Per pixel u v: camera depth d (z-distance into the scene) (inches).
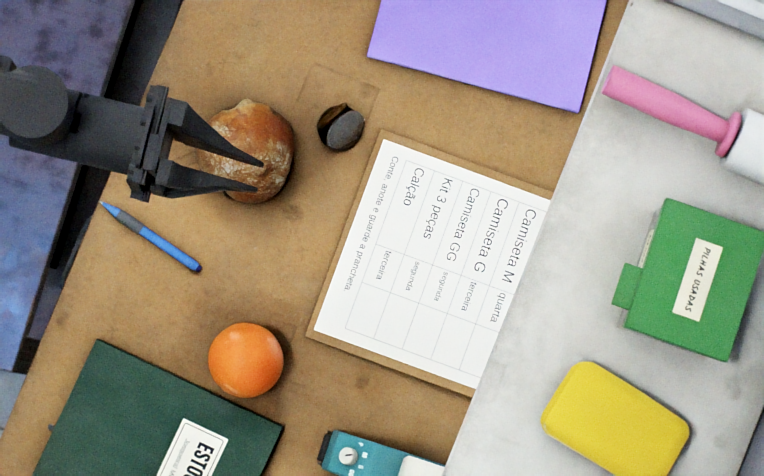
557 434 59.04
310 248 79.10
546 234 60.62
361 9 80.11
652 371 60.43
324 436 77.60
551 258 60.56
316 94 79.68
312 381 78.62
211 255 78.84
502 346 60.22
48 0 78.59
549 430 59.07
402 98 79.87
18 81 58.70
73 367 78.10
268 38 79.77
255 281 78.85
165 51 79.47
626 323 58.13
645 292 58.25
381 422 78.63
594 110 61.06
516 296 60.39
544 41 80.04
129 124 61.36
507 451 59.94
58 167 78.01
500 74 79.81
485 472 59.84
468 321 78.93
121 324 78.37
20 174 77.89
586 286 60.54
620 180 60.91
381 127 79.72
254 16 79.82
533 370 60.21
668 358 60.49
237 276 78.82
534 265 60.51
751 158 59.38
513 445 59.96
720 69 61.42
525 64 79.91
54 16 78.55
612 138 61.01
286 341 78.70
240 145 76.80
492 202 79.43
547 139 80.08
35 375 77.98
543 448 60.01
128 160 61.49
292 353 78.67
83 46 78.51
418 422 78.72
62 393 77.98
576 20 80.20
